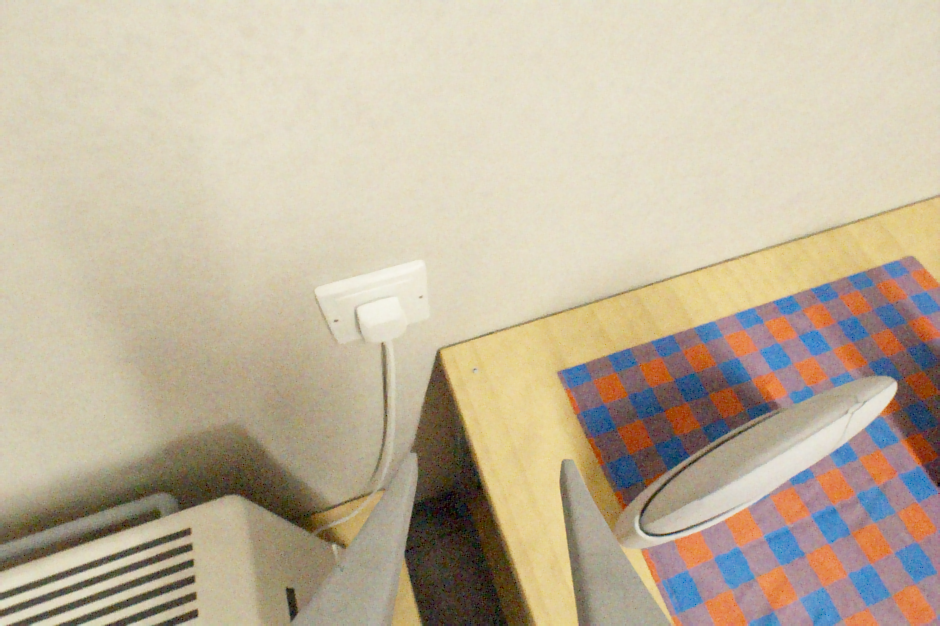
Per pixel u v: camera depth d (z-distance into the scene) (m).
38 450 0.453
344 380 0.549
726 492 0.330
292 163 0.295
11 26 0.198
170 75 0.232
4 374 0.357
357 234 0.364
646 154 0.404
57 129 0.235
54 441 0.450
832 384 0.554
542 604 0.441
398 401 0.651
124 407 0.444
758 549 0.470
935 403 0.549
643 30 0.304
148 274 0.327
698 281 0.613
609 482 0.493
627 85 0.336
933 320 0.600
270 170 0.294
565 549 0.463
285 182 0.305
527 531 0.469
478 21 0.263
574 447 0.509
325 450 0.706
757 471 0.319
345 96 0.272
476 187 0.367
